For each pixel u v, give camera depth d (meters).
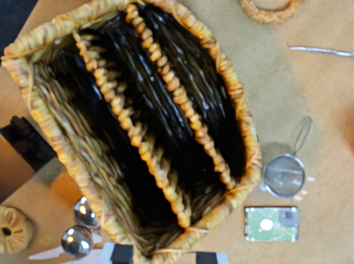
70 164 0.410
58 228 0.731
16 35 1.534
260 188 0.604
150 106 0.630
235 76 0.509
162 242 0.487
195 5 0.602
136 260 0.428
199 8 0.602
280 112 0.620
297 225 0.651
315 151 0.626
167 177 0.472
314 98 0.608
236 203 0.484
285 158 0.625
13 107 0.688
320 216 0.650
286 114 0.620
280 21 0.577
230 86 0.513
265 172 0.602
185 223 0.466
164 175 0.464
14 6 1.508
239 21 0.598
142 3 0.472
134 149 0.659
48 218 0.729
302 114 0.616
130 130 0.456
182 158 0.647
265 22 0.580
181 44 0.600
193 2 0.602
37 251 0.750
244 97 0.512
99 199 0.421
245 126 0.511
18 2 1.502
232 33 0.604
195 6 0.603
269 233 0.662
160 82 0.615
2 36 1.544
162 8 0.487
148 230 0.519
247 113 0.509
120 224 0.446
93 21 0.445
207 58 0.602
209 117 0.624
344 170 0.626
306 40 0.590
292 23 0.587
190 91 0.617
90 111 0.559
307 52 0.594
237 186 0.497
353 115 0.605
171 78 0.479
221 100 0.604
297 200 0.649
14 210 0.722
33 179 0.715
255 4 0.589
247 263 0.689
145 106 0.599
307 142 0.625
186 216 0.465
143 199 0.593
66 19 0.422
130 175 0.582
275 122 0.625
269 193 0.654
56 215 0.725
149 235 0.506
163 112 0.626
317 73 0.598
